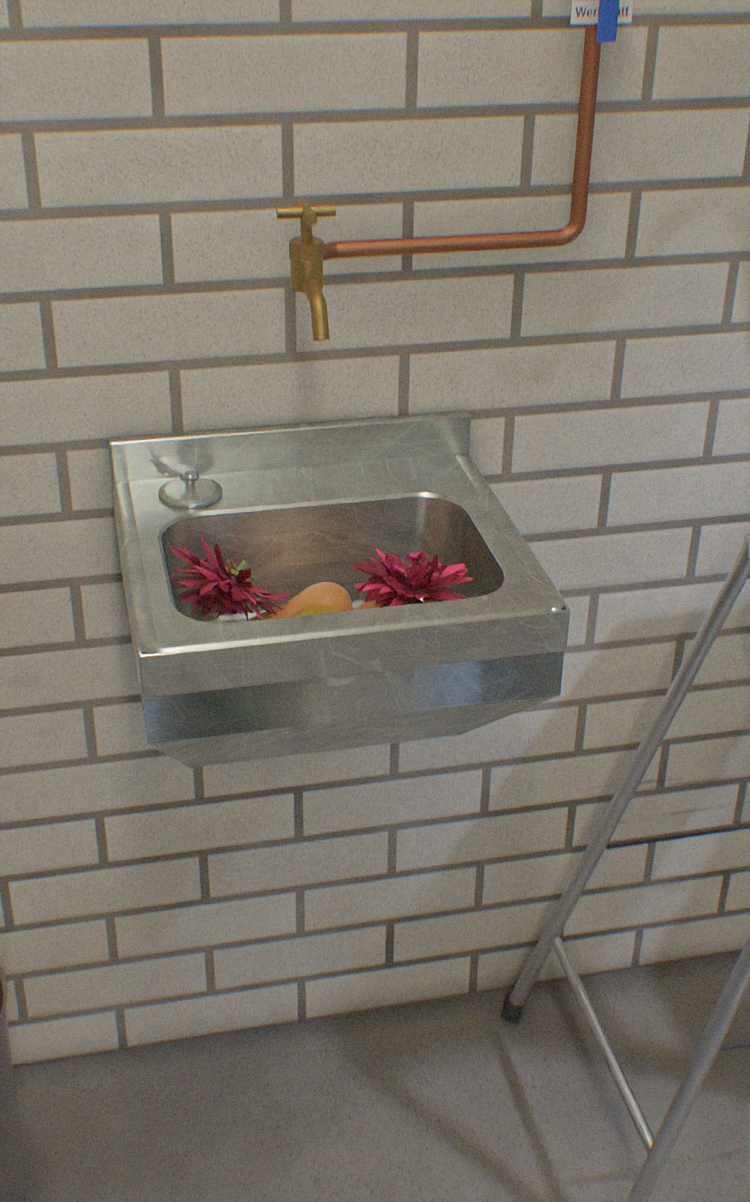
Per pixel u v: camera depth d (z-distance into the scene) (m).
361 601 1.598
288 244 1.498
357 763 1.856
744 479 1.770
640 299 1.618
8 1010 1.933
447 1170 1.855
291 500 1.542
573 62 1.469
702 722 1.952
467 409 1.638
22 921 1.863
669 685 1.907
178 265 1.483
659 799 2.005
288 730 1.379
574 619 1.819
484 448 1.668
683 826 2.041
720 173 1.564
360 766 1.859
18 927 1.866
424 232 1.524
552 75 1.471
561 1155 1.878
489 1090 1.966
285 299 1.526
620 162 1.533
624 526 1.765
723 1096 1.964
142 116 1.402
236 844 1.878
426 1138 1.897
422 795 1.906
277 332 1.543
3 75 1.357
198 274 1.492
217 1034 2.041
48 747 1.739
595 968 2.147
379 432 1.610
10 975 1.903
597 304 1.609
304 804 1.870
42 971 1.912
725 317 1.653
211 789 1.825
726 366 1.685
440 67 1.442
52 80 1.368
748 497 1.785
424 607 1.357
